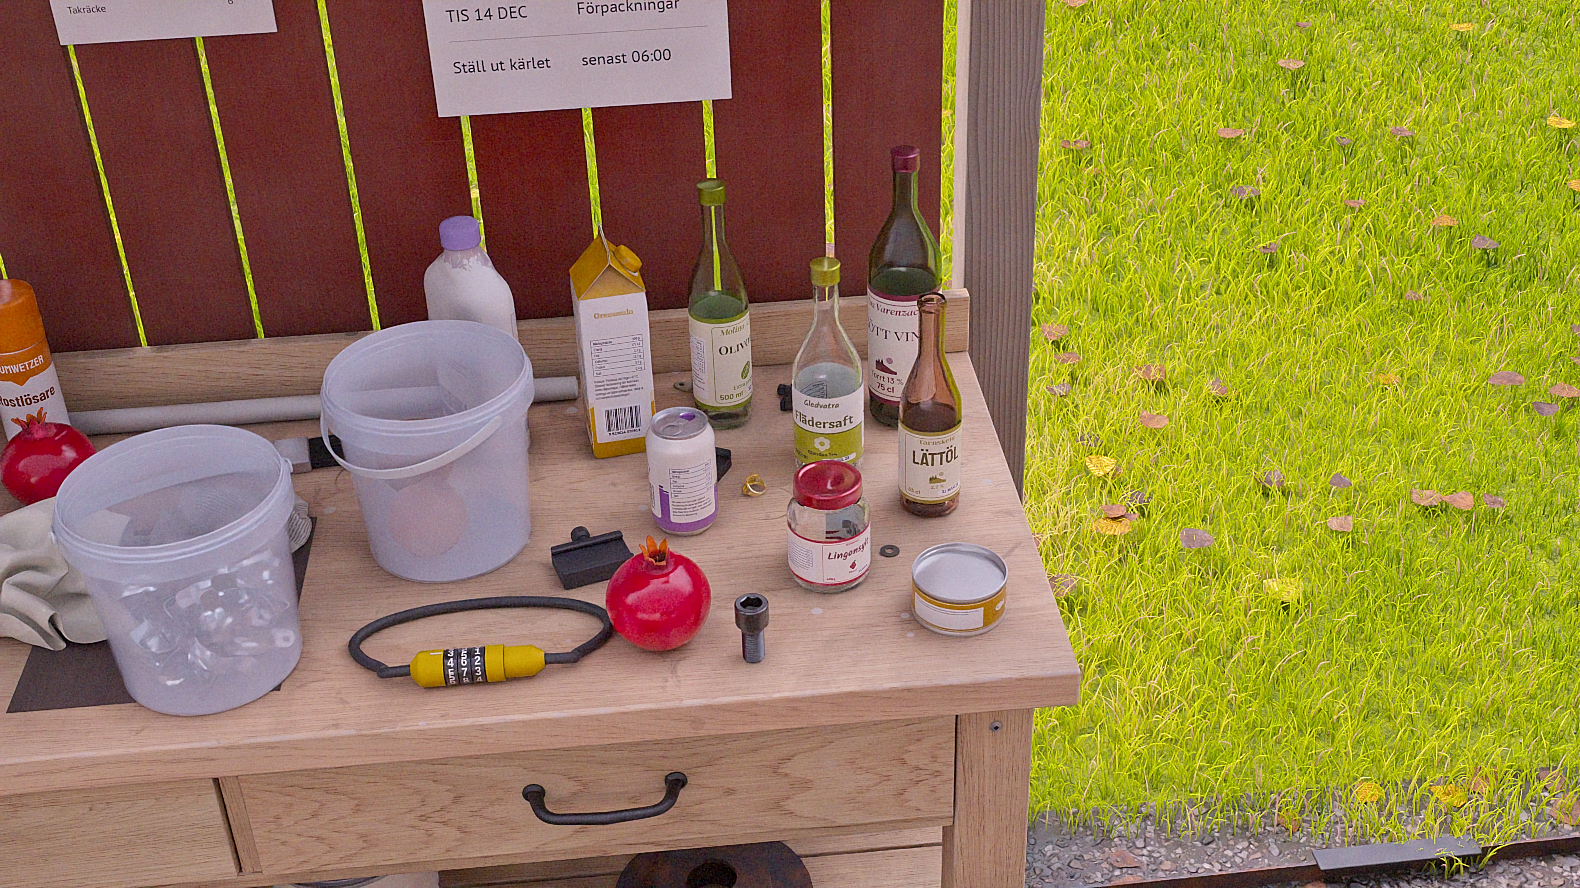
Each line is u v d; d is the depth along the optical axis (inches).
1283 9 189.43
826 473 66.22
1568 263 149.76
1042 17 75.31
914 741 65.77
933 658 63.72
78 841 64.73
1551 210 156.75
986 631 64.81
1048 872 97.72
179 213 75.60
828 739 65.35
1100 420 134.60
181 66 72.34
